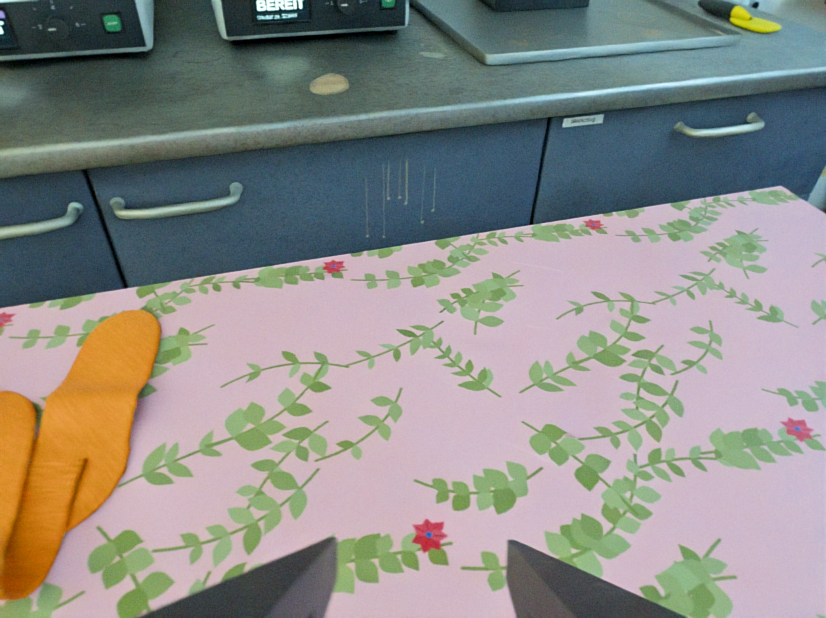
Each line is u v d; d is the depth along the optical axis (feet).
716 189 3.111
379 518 1.191
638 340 1.614
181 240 2.338
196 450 1.303
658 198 3.019
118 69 2.445
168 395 1.421
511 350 1.571
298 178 2.331
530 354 1.561
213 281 1.760
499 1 3.212
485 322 1.654
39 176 2.027
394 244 2.676
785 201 2.223
